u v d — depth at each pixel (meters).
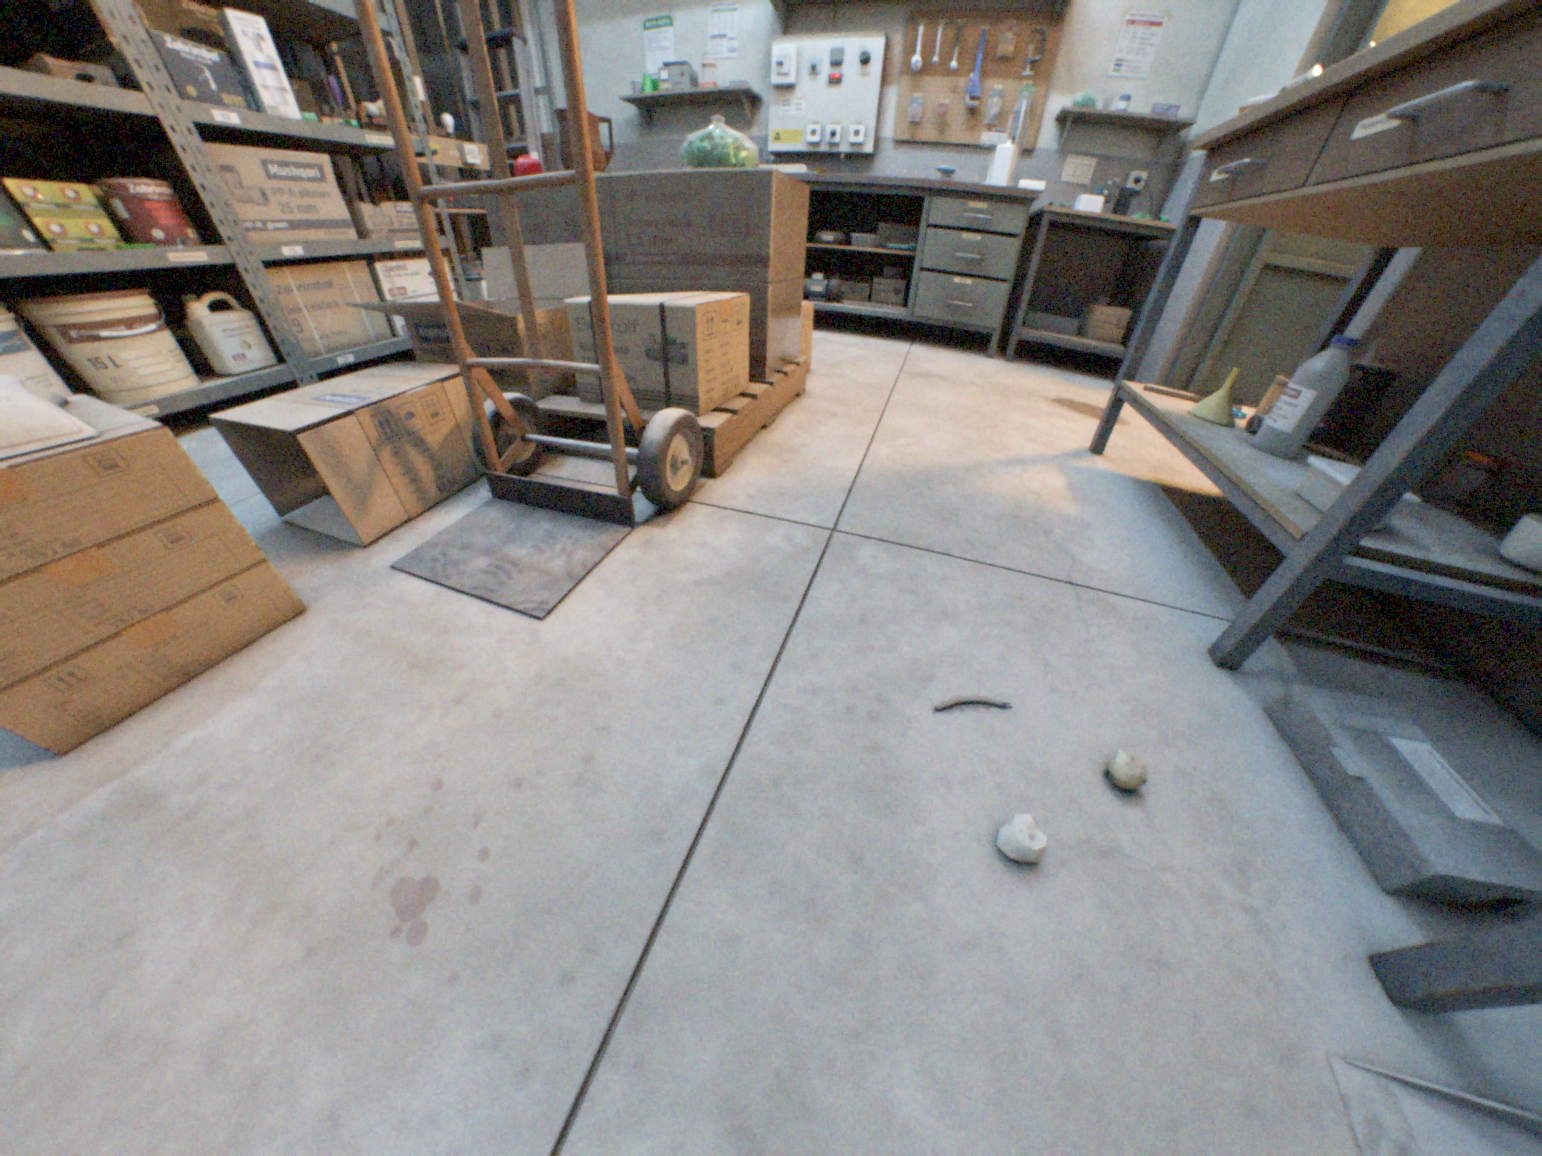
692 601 0.729
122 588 0.449
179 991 0.290
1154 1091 0.282
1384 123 0.468
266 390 1.691
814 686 0.610
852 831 0.456
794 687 0.607
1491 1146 0.242
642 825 0.449
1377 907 0.374
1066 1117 0.274
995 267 2.139
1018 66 1.956
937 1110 0.279
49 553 0.390
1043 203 2.304
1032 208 2.336
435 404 0.880
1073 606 0.758
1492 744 0.530
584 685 0.588
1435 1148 0.243
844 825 0.461
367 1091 0.264
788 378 1.404
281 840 0.391
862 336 2.644
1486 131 0.359
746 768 0.511
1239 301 1.646
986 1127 0.271
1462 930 0.353
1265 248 1.514
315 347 1.575
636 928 0.372
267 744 0.470
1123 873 0.415
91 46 0.999
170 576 0.489
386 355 2.186
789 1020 0.324
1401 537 0.538
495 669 0.595
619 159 2.784
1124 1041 0.308
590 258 0.592
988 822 0.463
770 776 0.505
